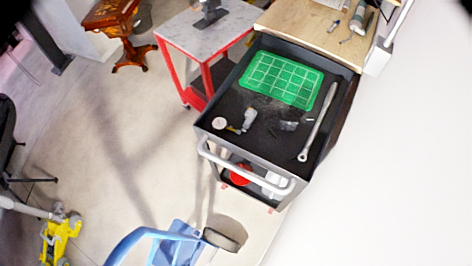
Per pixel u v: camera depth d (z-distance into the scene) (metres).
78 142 1.819
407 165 0.240
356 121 0.684
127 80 1.985
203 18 1.073
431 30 0.259
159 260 1.549
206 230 1.410
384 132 0.376
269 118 0.920
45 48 1.717
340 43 0.918
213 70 1.602
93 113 1.897
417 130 0.244
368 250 0.241
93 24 1.324
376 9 1.070
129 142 1.805
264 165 0.851
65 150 1.800
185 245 1.581
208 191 1.692
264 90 0.953
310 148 0.885
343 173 0.560
